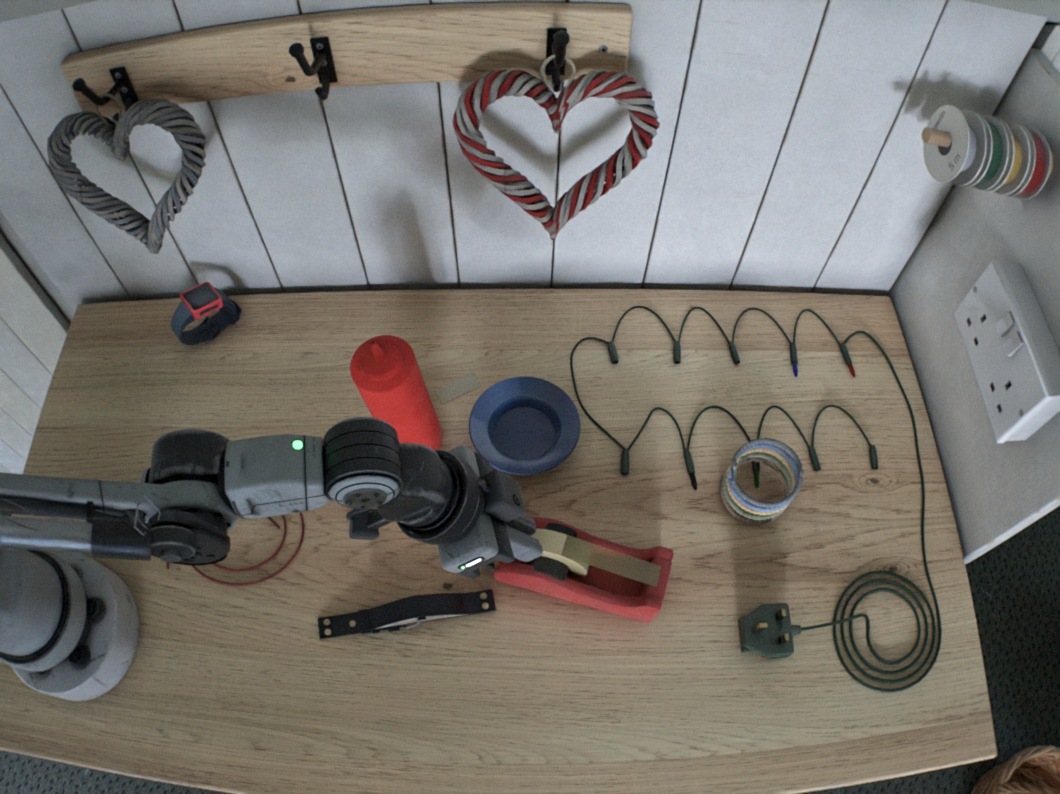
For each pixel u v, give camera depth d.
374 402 0.581
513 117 0.613
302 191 0.686
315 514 0.678
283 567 0.648
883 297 0.814
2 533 0.273
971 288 0.597
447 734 0.577
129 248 0.745
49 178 0.634
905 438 0.717
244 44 0.509
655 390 0.747
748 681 0.597
